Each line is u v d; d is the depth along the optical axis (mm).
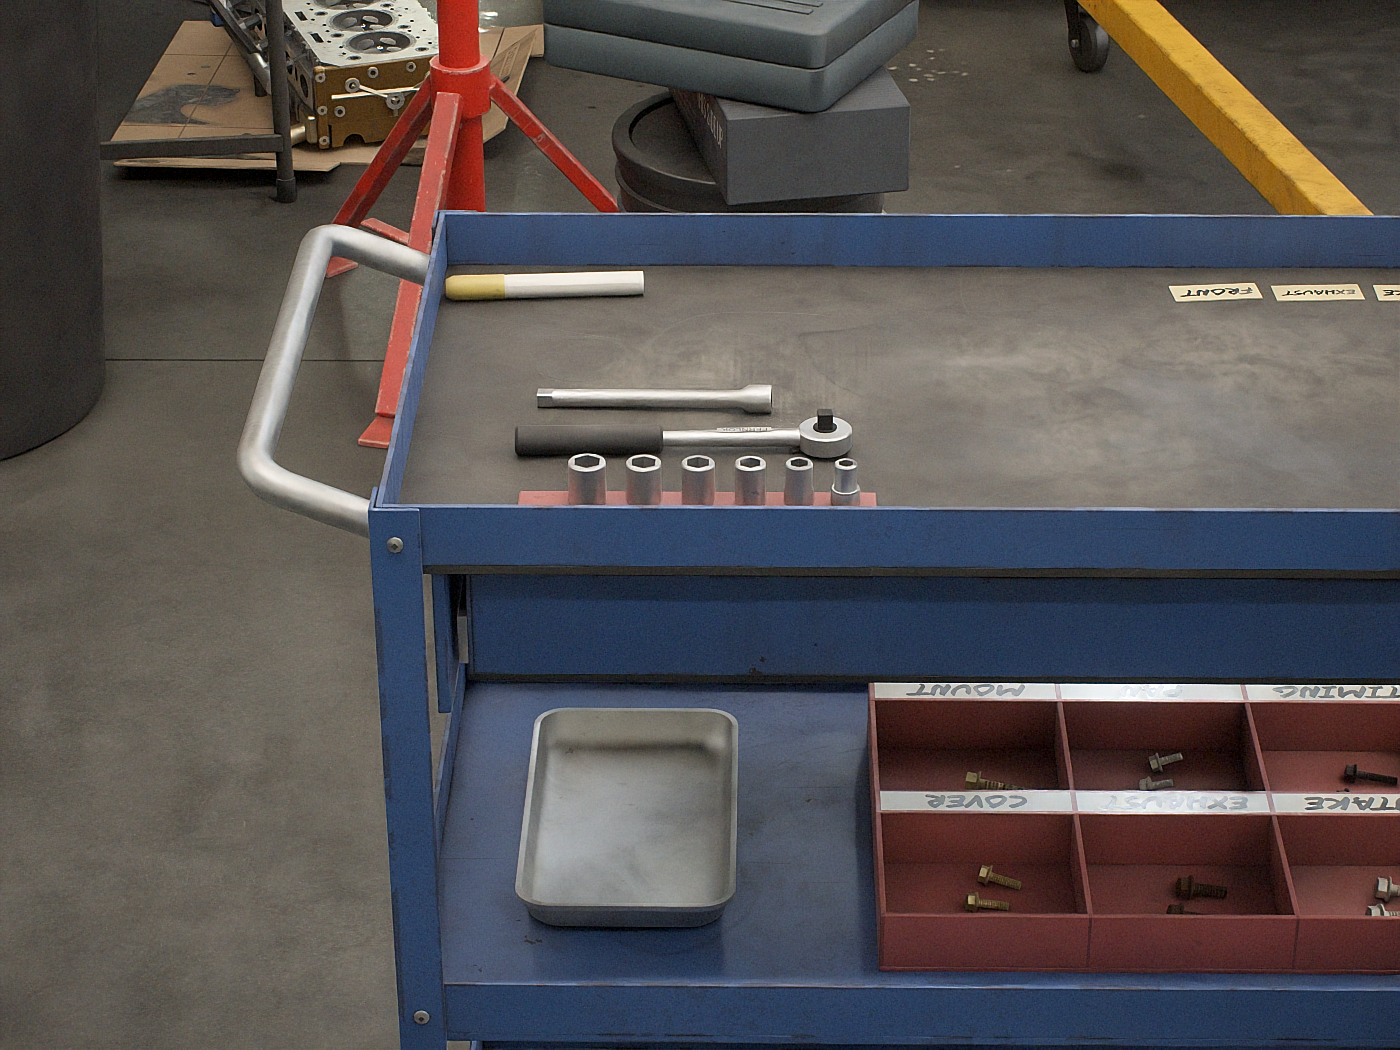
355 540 3666
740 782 2361
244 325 4158
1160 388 2142
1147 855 2257
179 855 3128
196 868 3109
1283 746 2383
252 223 4439
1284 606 1974
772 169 3508
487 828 2312
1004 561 1933
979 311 2246
